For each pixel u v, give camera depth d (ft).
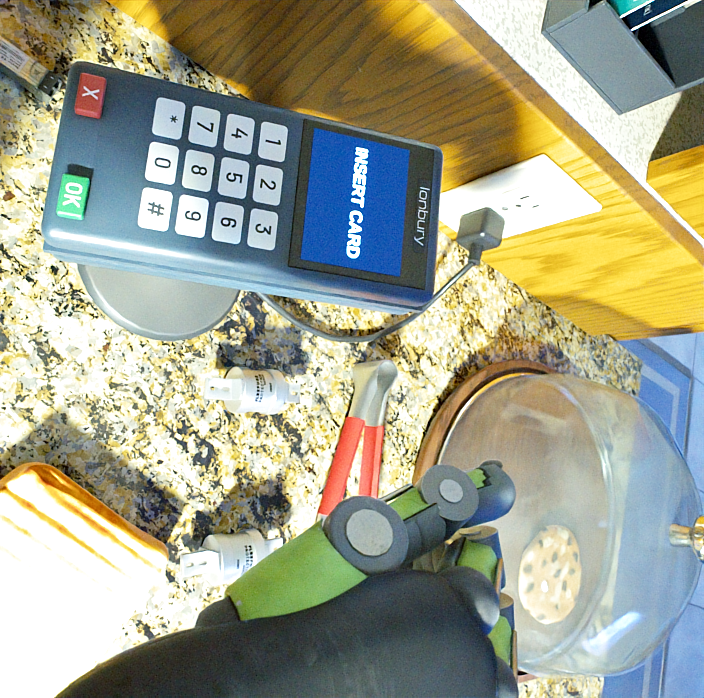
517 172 1.423
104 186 0.849
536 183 1.443
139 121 0.876
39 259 1.160
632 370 2.333
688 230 1.602
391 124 1.405
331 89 1.348
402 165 0.980
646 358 7.261
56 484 1.086
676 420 7.536
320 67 1.295
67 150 0.844
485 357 1.860
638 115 1.493
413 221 0.973
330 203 0.937
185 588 1.266
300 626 0.460
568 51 1.306
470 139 1.385
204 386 1.329
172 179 0.877
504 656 0.568
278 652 0.440
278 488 1.412
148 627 1.216
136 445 1.234
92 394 1.194
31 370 1.136
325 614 0.471
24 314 1.137
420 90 1.284
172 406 1.284
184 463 1.288
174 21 1.277
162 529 1.249
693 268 1.636
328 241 0.927
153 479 1.248
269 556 0.528
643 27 1.450
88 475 1.177
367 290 0.947
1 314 1.115
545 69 1.283
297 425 1.456
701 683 7.330
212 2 1.205
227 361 1.366
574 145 1.326
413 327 1.700
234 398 1.295
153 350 1.271
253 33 1.253
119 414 1.220
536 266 1.830
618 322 2.033
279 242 0.909
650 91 1.349
